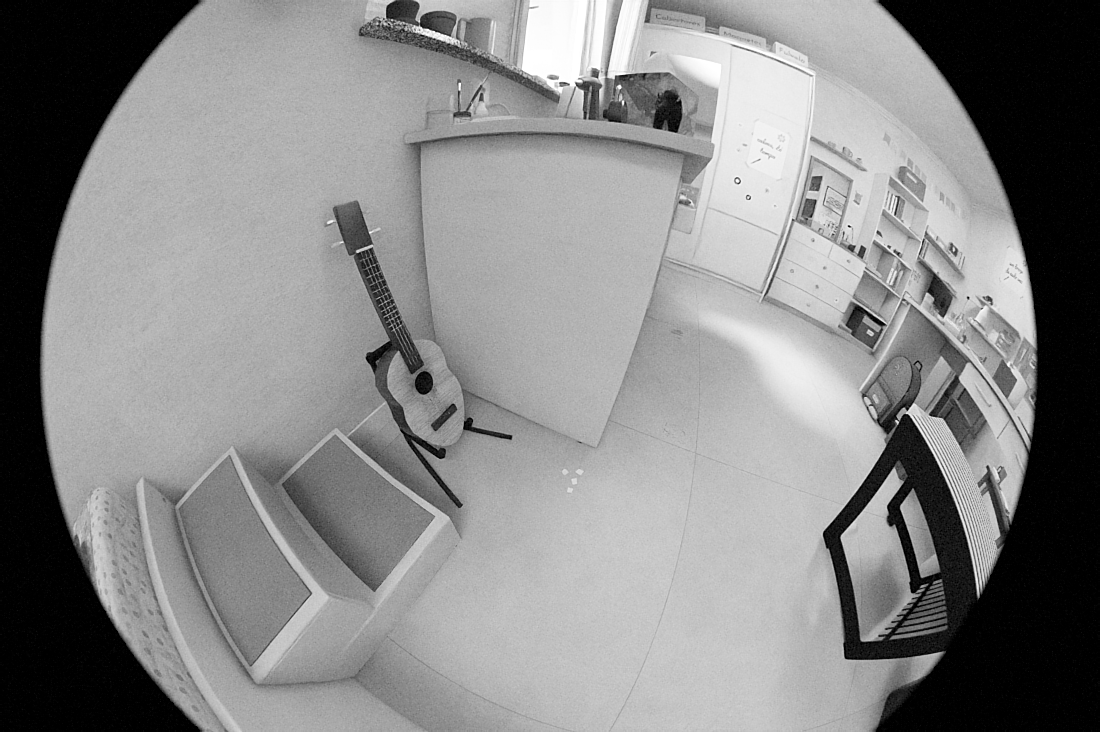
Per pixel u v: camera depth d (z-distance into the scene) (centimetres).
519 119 34.9
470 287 64.0
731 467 71.4
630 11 68.6
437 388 61.1
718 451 76.3
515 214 48.9
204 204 16.5
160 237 11.1
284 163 26.1
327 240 41.7
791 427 84.6
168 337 17.1
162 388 16.7
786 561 45.0
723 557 49.8
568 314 56.3
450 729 19.1
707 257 200.5
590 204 42.0
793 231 154.5
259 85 12.8
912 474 22.4
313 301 44.0
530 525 57.8
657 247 41.1
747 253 180.6
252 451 36.6
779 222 152.1
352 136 34.7
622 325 52.1
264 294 33.4
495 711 24.1
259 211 26.4
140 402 12.2
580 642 37.2
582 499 63.8
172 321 17.3
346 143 34.5
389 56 28.3
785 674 19.5
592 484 67.2
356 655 24.0
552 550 53.4
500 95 60.7
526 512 60.2
